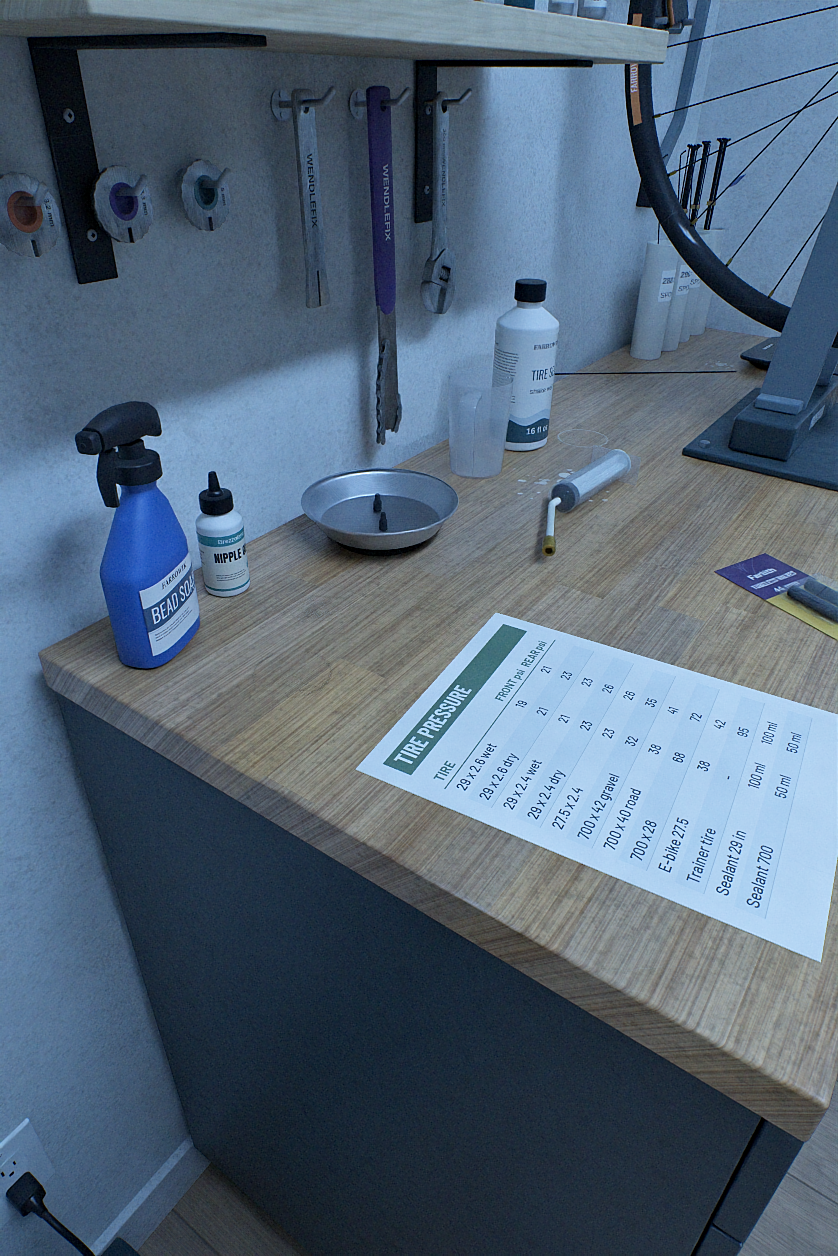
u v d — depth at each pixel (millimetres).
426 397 982
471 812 487
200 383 691
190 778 575
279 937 611
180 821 619
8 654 626
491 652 625
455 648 630
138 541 558
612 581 720
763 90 1315
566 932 419
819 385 1040
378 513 794
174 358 661
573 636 645
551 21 592
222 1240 1079
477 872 450
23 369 560
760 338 1442
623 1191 489
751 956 409
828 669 614
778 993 392
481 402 1095
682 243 988
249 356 726
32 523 605
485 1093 534
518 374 920
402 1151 664
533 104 961
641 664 615
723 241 1448
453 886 442
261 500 802
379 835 472
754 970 403
